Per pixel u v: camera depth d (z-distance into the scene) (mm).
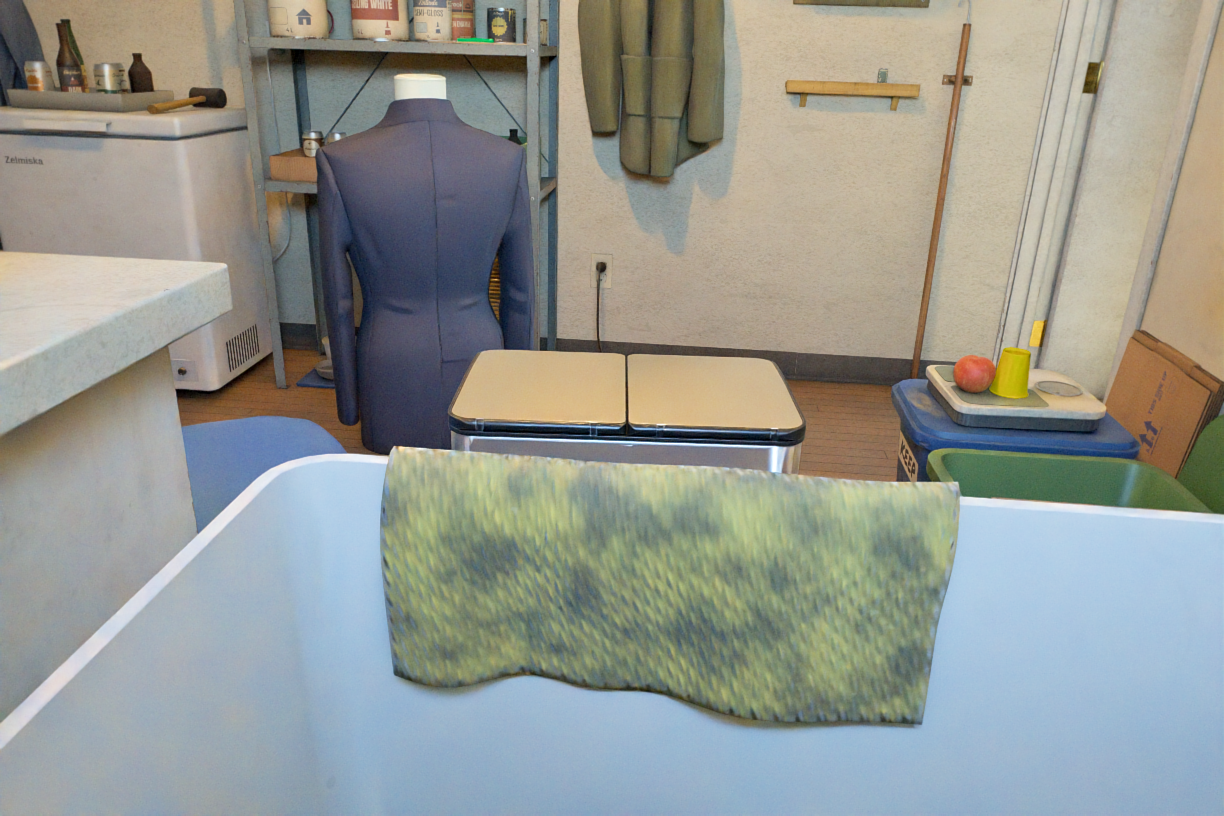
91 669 323
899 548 451
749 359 1398
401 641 492
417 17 2560
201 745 395
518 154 2051
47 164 2606
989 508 454
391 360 2070
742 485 460
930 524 450
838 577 457
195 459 1305
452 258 2026
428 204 1955
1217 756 486
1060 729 490
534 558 470
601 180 3022
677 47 2659
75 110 2620
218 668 409
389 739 536
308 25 2607
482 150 1993
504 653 499
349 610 509
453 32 2731
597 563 463
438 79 1938
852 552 453
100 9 2979
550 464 470
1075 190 2873
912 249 3004
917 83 2817
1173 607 462
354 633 514
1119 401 2115
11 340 426
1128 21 2647
